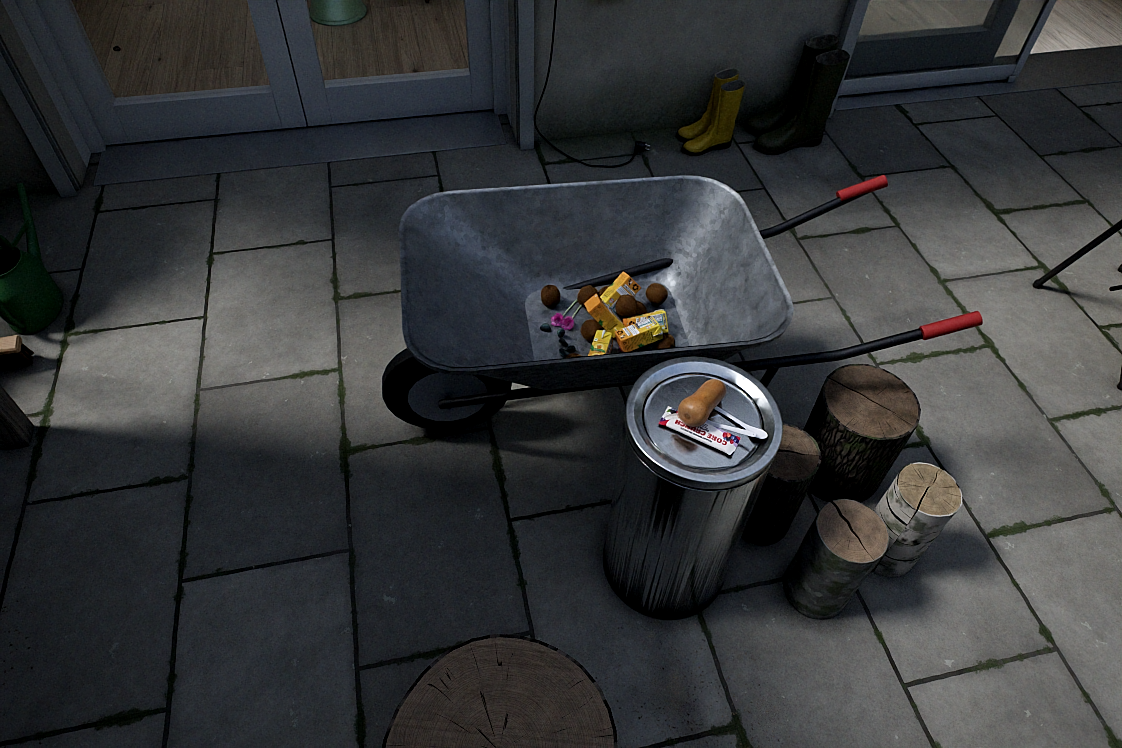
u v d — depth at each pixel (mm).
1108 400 2347
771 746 1682
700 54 3001
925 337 1793
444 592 1882
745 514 1560
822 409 1933
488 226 2015
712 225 2046
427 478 2088
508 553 1955
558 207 2022
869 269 2694
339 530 1980
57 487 2032
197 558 1917
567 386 1827
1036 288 2660
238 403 2228
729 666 1791
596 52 2897
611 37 2866
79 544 1931
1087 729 1728
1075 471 2175
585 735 1308
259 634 1801
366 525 1992
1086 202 2986
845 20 3014
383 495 2050
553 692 1352
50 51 2671
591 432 2205
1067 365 2434
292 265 2607
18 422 2072
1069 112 3406
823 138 3208
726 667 1789
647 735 1688
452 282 1889
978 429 2259
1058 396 2351
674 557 1624
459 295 1878
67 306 2451
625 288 1980
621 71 2979
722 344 1666
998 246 2798
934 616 1886
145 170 2906
